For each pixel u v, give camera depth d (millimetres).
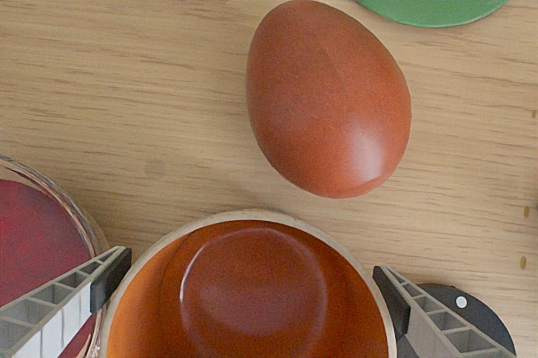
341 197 165
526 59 203
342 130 144
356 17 203
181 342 195
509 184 202
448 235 201
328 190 160
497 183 202
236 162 201
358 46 147
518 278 201
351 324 176
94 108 201
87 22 202
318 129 145
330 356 189
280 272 199
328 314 198
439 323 115
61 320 99
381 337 127
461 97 203
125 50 202
